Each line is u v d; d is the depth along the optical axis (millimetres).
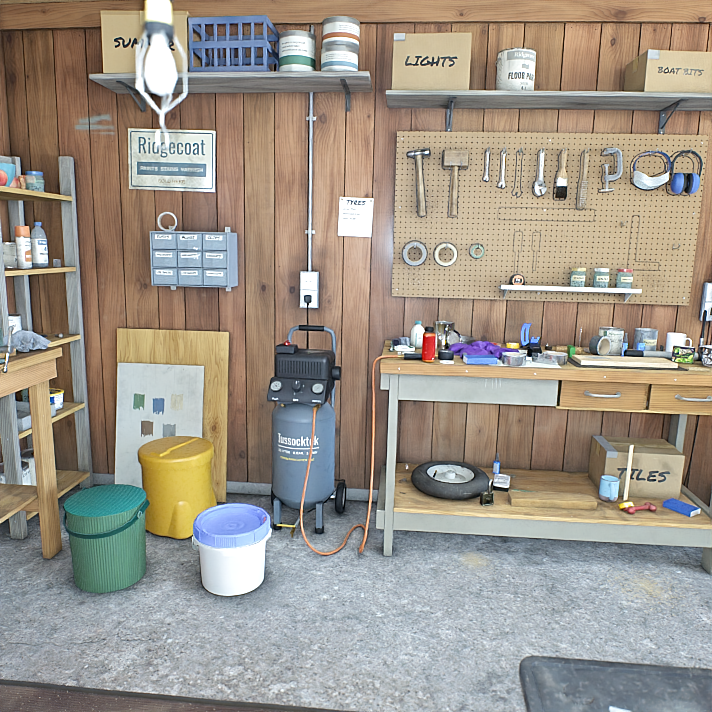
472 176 2847
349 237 2980
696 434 3000
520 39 2740
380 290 3014
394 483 2612
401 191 2890
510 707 1781
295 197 2968
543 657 1596
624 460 2746
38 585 2357
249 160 2956
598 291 2799
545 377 2397
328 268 3018
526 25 2727
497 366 2427
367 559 2625
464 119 2828
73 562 2344
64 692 1788
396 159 2865
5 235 3049
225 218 3020
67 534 2778
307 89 2791
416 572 2527
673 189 2716
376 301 3026
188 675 1886
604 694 1473
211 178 2986
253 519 2464
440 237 2913
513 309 2971
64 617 2160
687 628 2171
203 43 2613
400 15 2751
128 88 2783
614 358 2541
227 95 2908
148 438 3162
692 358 2567
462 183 2857
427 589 2401
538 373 2397
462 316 3000
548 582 2468
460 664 1966
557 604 2313
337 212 2963
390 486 2596
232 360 3154
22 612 2180
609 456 2748
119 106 2965
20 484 2686
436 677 1903
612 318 2935
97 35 2911
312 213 2975
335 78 2597
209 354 3131
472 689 1853
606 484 2697
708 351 2518
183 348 3141
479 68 2780
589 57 2727
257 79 2636
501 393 2476
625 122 2764
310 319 3075
